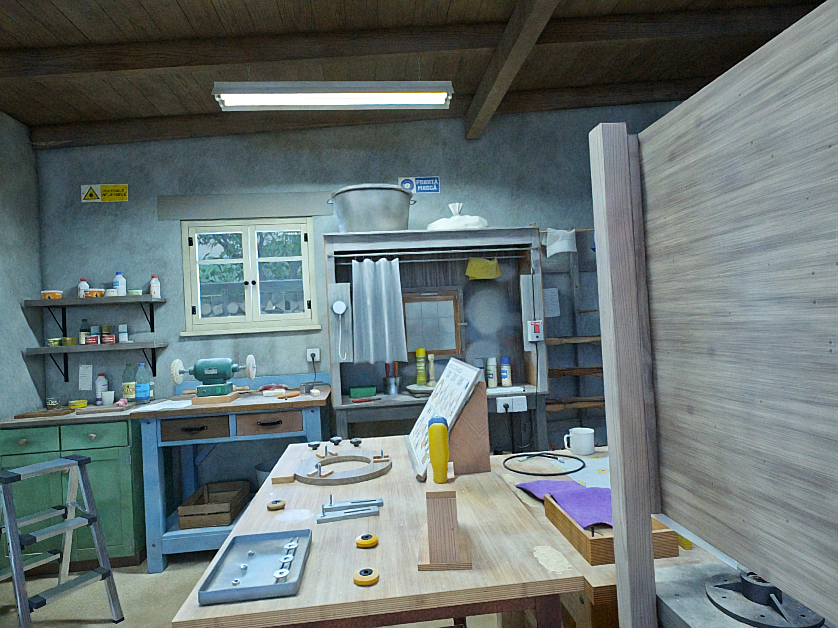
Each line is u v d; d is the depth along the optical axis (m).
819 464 0.503
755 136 0.563
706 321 0.661
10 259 2.975
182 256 3.364
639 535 0.783
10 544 2.053
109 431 2.744
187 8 2.274
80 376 3.260
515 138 3.607
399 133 3.520
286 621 0.716
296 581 0.753
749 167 0.574
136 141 3.315
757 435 0.583
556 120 3.643
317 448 1.655
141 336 3.306
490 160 3.584
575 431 1.824
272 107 2.647
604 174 0.792
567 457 1.734
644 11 2.741
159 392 3.309
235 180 3.395
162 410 2.682
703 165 0.651
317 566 0.838
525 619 1.653
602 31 2.731
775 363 0.551
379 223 2.932
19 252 3.056
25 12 2.175
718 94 0.617
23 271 3.082
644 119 3.714
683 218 0.697
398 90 2.558
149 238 3.327
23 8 2.149
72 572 2.756
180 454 3.313
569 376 3.604
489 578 0.770
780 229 0.535
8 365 2.913
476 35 2.656
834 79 0.466
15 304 2.998
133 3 2.199
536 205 3.611
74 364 3.259
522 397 2.912
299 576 0.772
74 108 3.058
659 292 0.764
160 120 3.294
